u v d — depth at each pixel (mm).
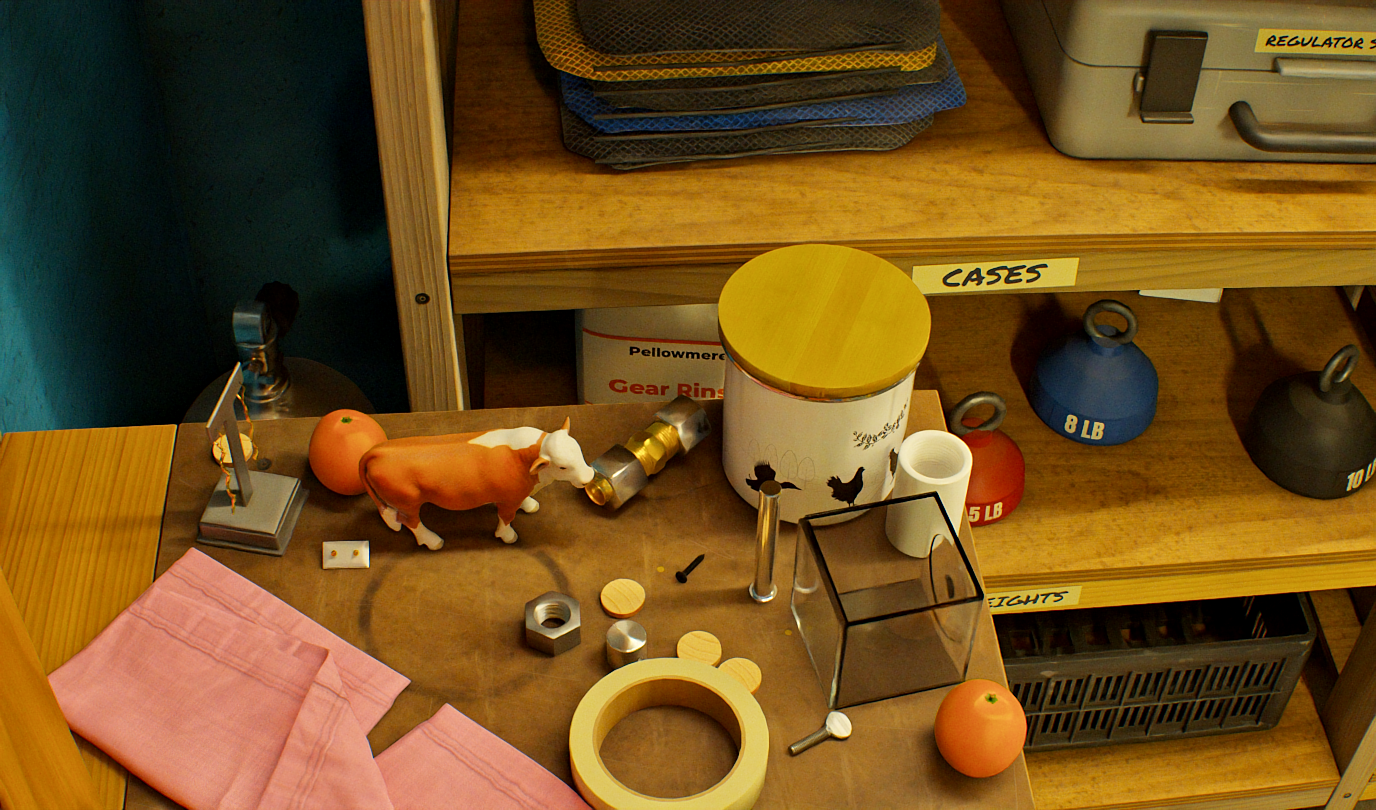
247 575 1007
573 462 982
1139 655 1700
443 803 903
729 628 993
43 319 1253
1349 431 1523
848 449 998
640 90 1191
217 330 1907
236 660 958
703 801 885
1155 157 1273
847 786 922
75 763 814
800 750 934
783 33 1203
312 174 1769
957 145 1280
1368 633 1732
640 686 938
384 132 1098
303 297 1887
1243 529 1523
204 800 885
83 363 1364
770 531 963
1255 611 1872
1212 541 1513
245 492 1016
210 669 953
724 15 1209
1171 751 1823
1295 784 1796
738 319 989
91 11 1393
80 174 1364
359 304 1902
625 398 1540
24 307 1205
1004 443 1512
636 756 931
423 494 988
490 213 1209
